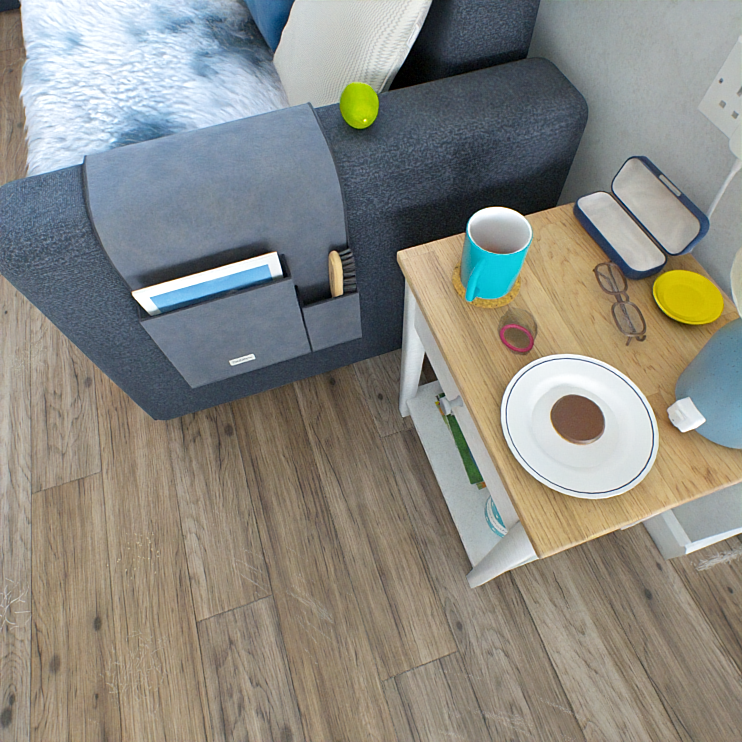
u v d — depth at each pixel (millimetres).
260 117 752
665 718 900
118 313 794
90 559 1065
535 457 560
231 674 955
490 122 749
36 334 1350
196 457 1168
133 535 1086
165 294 722
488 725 903
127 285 734
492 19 787
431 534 1068
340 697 931
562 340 650
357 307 894
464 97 774
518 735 895
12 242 662
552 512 546
